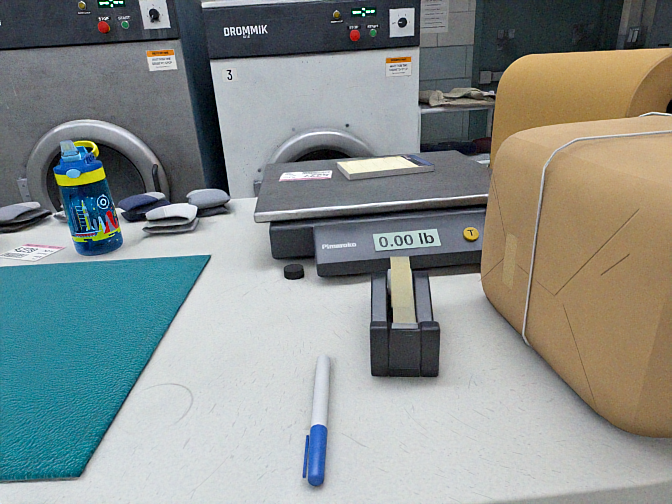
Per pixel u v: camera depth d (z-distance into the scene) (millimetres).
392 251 580
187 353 459
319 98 1873
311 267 634
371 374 406
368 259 573
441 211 638
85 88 1792
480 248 581
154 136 1882
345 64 1830
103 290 596
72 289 605
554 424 343
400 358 394
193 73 1938
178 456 336
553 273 359
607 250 295
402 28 1782
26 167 1892
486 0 3049
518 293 419
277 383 407
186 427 363
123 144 1838
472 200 638
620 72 584
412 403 373
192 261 669
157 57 1768
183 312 537
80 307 556
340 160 920
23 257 734
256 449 338
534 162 380
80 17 1687
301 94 1862
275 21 1741
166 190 1939
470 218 609
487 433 339
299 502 295
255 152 1938
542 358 417
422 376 400
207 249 722
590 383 333
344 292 560
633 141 344
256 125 1896
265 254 688
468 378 398
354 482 306
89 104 1816
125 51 1753
